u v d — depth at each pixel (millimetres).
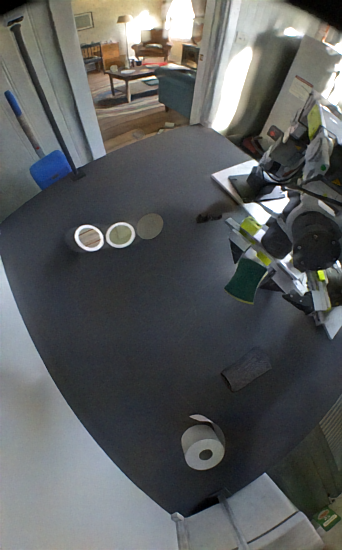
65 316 513
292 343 504
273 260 288
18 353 405
